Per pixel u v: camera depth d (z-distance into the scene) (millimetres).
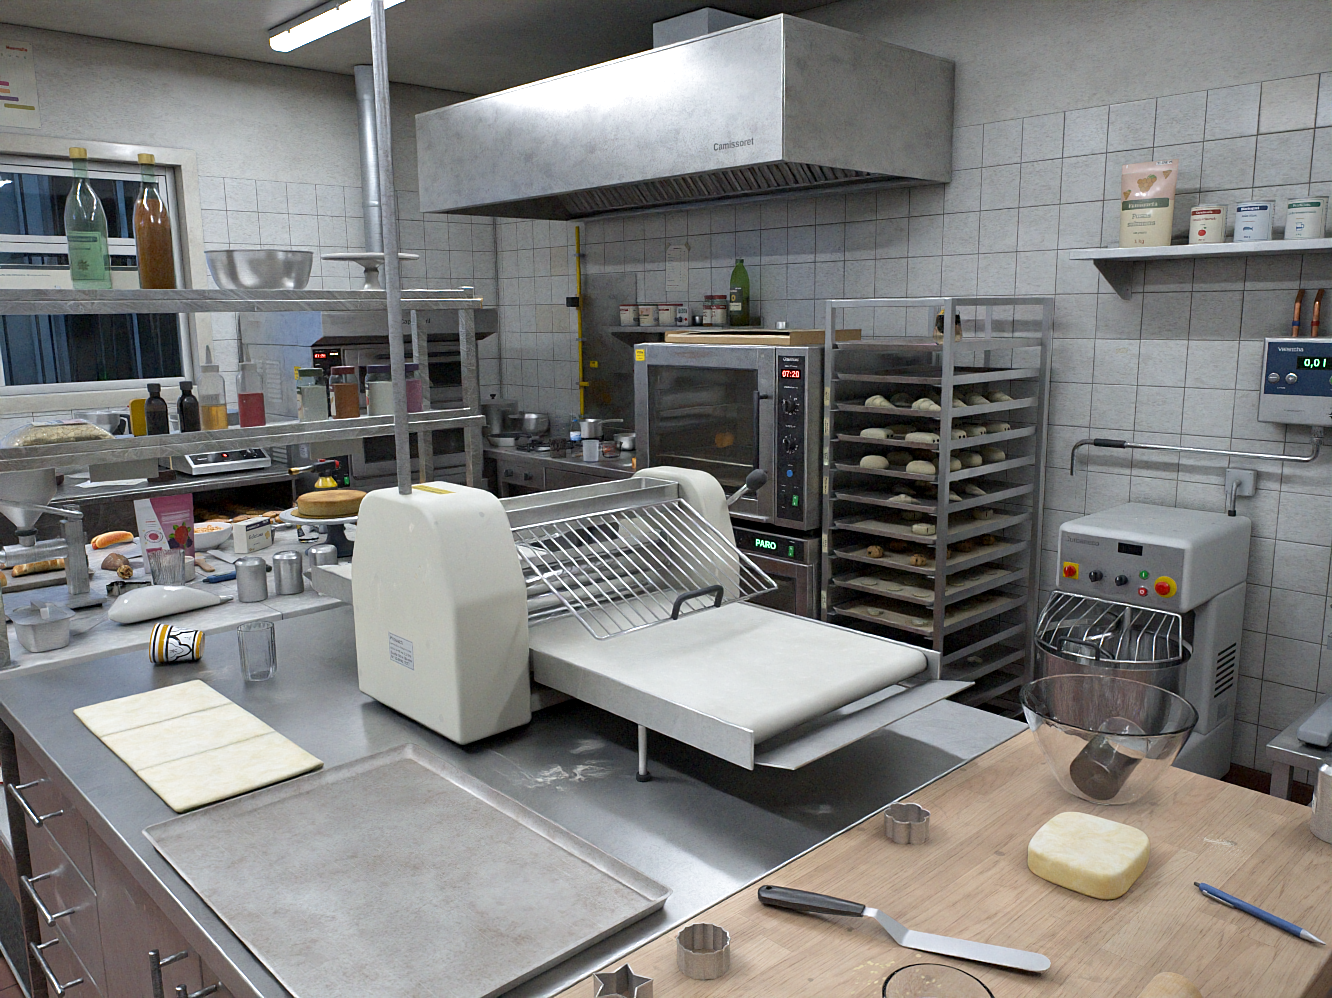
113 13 4116
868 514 3675
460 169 4439
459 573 1599
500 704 1662
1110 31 3352
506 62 5013
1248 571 3263
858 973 1080
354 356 4629
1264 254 3058
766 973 1082
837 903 1163
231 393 5032
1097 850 1253
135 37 4475
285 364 4688
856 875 1266
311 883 1262
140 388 4806
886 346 3298
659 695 1493
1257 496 3216
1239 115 3112
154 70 4630
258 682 1957
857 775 1536
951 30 3750
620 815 1424
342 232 5313
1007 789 1485
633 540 2041
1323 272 3009
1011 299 3327
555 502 1969
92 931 1715
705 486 2026
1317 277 3021
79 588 2512
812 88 3243
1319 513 3099
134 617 2313
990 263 3757
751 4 4109
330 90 5183
